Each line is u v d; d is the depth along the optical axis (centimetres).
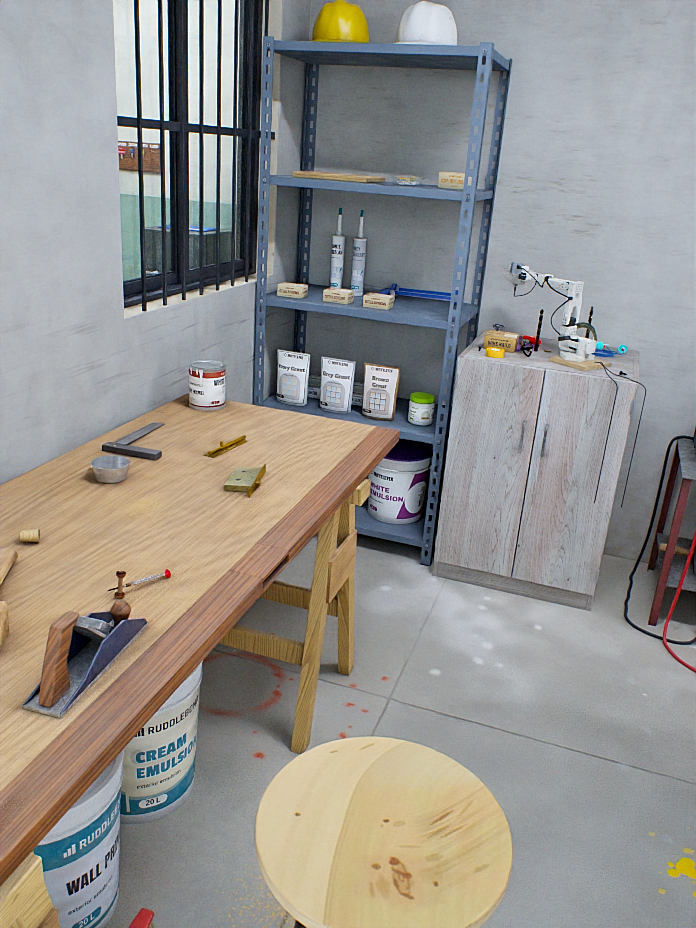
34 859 89.6
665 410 297.7
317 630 199.3
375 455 207.0
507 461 271.7
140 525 161.0
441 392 280.4
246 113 281.5
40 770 97.8
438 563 295.7
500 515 279.0
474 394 267.9
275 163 291.4
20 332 179.9
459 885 97.0
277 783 110.6
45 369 190.3
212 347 268.8
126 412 226.5
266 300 291.7
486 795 111.0
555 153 281.8
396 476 306.4
